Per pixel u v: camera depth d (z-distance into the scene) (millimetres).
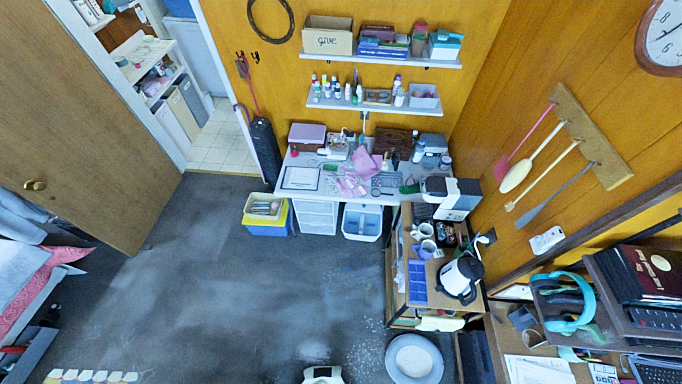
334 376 1534
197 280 2027
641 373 1122
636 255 688
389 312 1819
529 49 1080
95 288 1970
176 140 2650
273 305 1934
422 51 1315
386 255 2070
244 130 2045
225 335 1809
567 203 827
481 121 1460
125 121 1934
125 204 1987
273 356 1744
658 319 654
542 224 930
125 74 2127
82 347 1744
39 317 1697
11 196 1344
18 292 1550
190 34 2798
